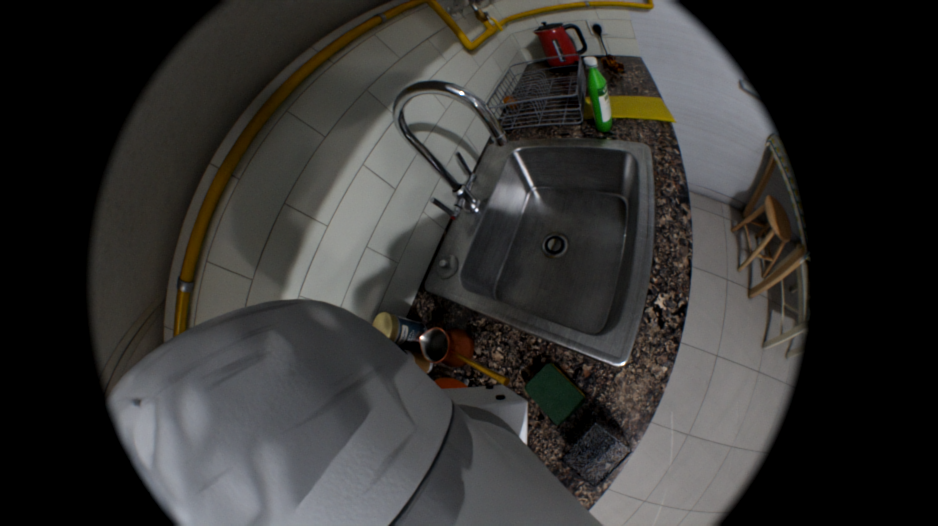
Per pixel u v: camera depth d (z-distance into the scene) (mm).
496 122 259
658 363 226
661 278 258
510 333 407
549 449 283
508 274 637
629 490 513
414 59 355
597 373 288
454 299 509
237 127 179
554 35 389
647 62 306
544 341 363
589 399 280
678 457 418
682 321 215
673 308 232
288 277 338
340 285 426
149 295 88
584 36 387
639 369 244
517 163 587
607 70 408
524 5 353
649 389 221
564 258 546
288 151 269
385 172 428
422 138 465
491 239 590
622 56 366
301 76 195
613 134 371
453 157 557
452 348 396
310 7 70
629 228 403
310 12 81
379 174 419
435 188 544
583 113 416
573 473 238
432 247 595
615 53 379
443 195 572
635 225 323
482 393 133
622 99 357
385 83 341
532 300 568
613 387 262
